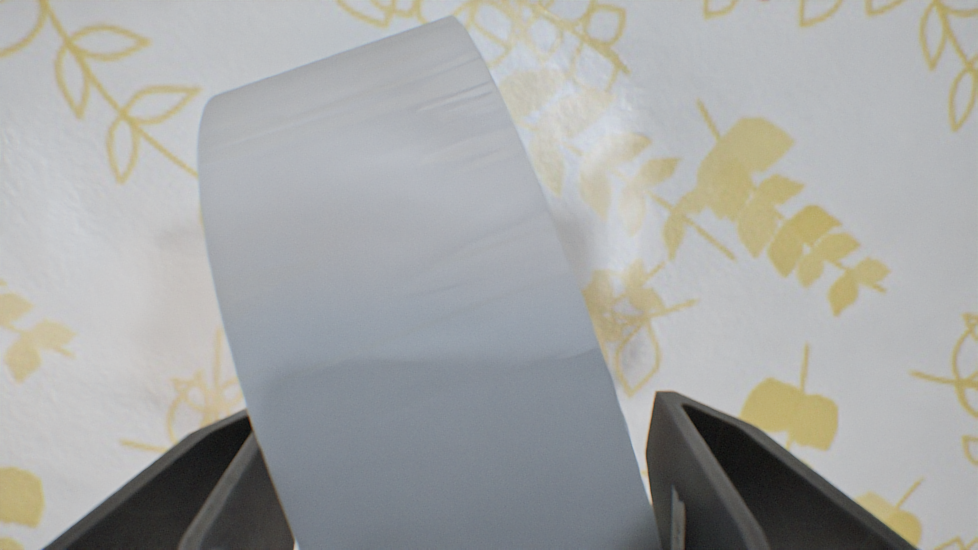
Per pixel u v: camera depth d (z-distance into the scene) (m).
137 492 0.097
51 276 0.200
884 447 0.231
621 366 0.219
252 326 0.095
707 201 0.213
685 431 0.103
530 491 0.096
